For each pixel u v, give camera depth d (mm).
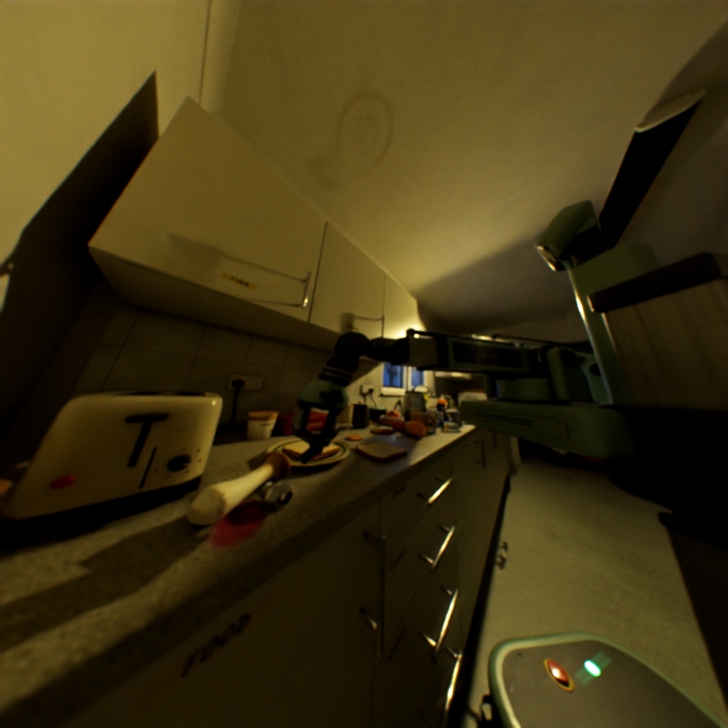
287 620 200
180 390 553
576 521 1240
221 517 209
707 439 194
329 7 506
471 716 468
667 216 1027
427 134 746
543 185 905
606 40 535
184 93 541
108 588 138
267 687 179
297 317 559
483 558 786
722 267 211
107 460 209
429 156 815
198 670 148
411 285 1801
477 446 992
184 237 382
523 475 1935
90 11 237
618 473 251
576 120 690
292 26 535
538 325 2509
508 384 430
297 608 209
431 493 502
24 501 177
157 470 234
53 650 106
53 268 328
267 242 519
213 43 558
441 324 2712
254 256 486
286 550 190
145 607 128
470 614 591
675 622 690
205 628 154
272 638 188
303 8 509
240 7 512
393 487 342
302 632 210
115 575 148
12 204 233
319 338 766
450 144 772
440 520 521
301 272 593
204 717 147
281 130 754
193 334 594
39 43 202
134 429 226
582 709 372
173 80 465
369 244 1320
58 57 223
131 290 429
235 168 480
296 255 587
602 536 1113
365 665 267
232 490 224
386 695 288
